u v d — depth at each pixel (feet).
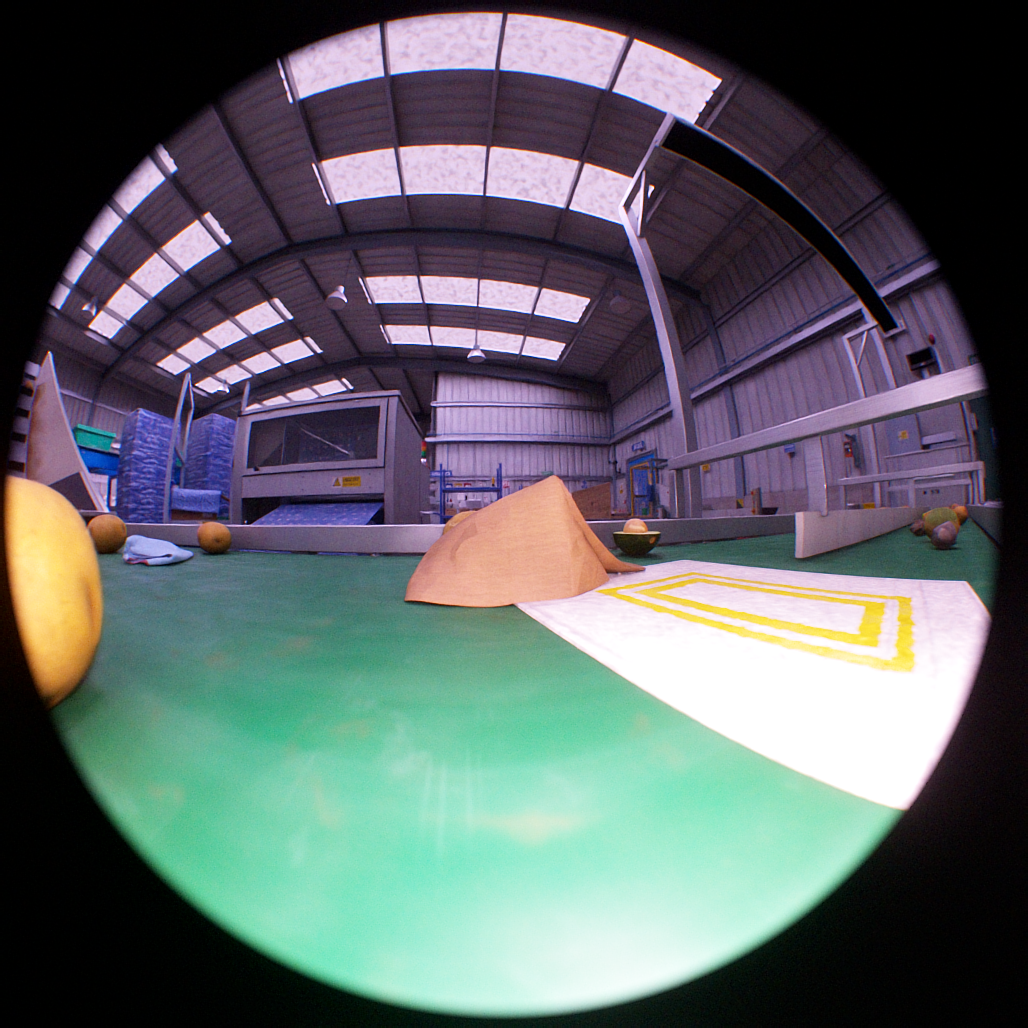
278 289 15.566
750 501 13.354
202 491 5.638
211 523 1.223
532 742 0.206
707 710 0.196
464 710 0.256
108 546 0.648
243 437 5.243
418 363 29.756
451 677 0.324
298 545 1.512
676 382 2.015
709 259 11.639
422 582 0.687
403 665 0.347
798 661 0.215
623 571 0.873
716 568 0.840
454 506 30.295
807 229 1.171
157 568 0.641
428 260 15.993
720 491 16.144
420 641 0.433
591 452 31.940
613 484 31.767
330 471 5.479
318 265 14.834
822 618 0.291
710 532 1.780
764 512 10.271
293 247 11.862
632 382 26.384
